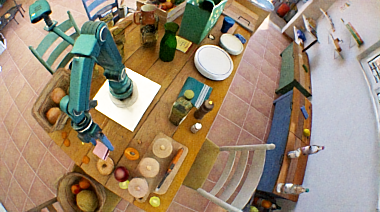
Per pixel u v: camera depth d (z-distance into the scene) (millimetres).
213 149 1032
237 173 736
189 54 873
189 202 1249
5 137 815
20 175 783
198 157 989
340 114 1032
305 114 1409
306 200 949
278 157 1257
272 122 1704
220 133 1572
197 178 934
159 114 702
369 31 677
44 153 998
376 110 579
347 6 1070
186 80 795
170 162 624
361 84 814
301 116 1392
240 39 1031
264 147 644
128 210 1084
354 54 925
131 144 622
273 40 2598
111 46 330
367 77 776
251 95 1867
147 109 695
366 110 693
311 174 1082
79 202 570
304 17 2075
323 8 1729
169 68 803
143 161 519
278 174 1090
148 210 537
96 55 274
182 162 651
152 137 657
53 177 955
